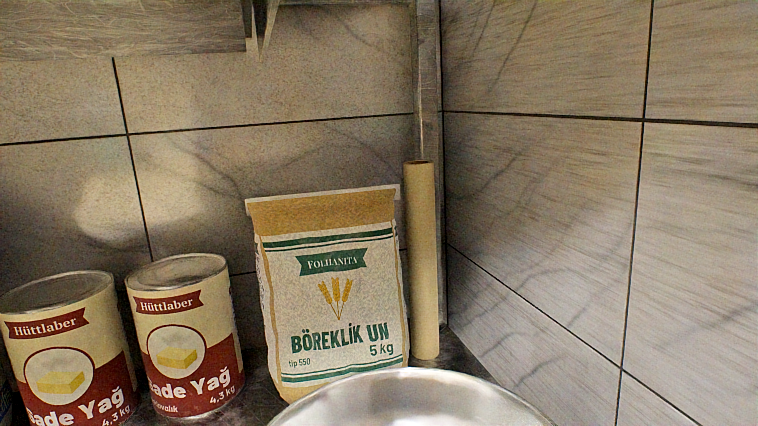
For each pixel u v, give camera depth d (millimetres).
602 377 577
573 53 556
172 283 681
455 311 1035
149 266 761
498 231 795
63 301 635
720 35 378
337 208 704
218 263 756
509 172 736
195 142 842
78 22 394
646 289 490
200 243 887
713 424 429
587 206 566
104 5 339
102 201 821
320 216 690
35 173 781
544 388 712
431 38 835
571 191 592
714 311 415
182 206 862
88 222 822
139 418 722
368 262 687
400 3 828
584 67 541
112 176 816
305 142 899
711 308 418
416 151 906
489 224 825
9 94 744
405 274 1028
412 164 753
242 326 950
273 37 838
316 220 686
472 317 948
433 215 780
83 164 798
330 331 691
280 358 693
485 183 820
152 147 824
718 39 380
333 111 900
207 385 714
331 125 905
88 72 768
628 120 488
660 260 468
